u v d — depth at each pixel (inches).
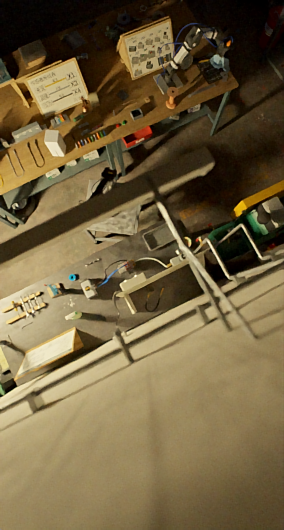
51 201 121.09
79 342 82.06
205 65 95.75
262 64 131.76
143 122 92.46
